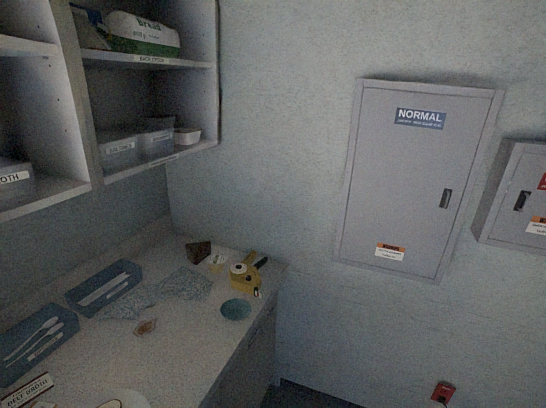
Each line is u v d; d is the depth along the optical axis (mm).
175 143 976
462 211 767
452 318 1008
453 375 1102
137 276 991
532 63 658
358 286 1113
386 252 906
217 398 823
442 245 826
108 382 654
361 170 838
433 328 1055
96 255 989
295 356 1417
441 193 772
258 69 932
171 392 645
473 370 1057
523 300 883
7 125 643
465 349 1036
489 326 963
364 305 1137
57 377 657
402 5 710
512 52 664
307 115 933
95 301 835
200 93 1001
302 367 1432
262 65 921
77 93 525
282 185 1070
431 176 766
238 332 833
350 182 868
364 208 880
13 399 606
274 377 1558
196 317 878
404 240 868
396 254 895
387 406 1318
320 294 1200
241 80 969
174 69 1001
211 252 1224
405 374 1196
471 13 664
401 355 1164
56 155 610
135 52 707
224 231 1266
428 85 683
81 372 673
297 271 1198
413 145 754
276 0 822
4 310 720
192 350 763
